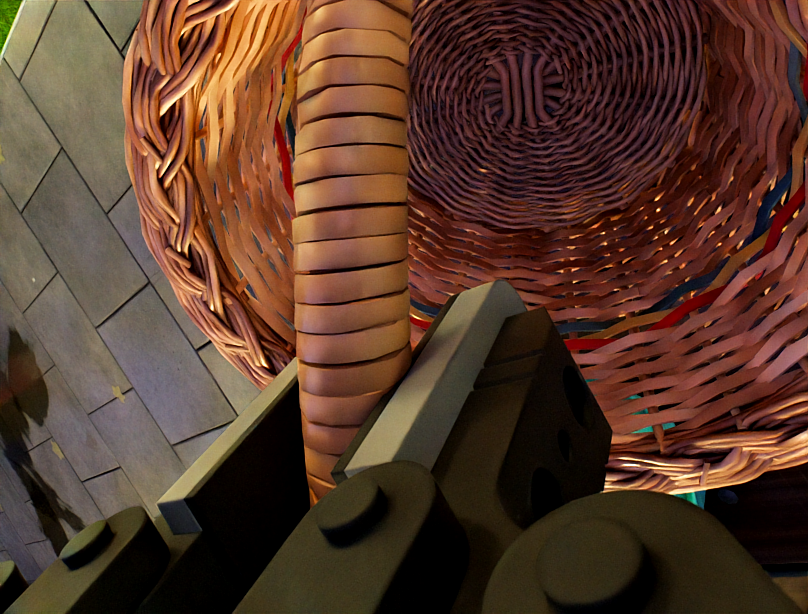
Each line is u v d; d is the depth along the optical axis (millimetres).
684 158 288
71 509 3813
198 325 246
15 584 69
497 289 78
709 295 241
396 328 65
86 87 2132
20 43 2278
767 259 223
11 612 60
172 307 2310
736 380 214
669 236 274
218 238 230
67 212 2522
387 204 67
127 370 2710
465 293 80
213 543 66
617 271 284
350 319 63
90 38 2021
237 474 70
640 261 282
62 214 2552
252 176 243
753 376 210
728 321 229
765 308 215
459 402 62
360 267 65
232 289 236
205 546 66
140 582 60
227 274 235
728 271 237
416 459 54
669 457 218
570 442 61
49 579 62
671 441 220
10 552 5108
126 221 2285
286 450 77
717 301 238
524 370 62
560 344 68
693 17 259
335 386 63
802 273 205
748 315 221
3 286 3188
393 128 67
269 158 253
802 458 204
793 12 182
